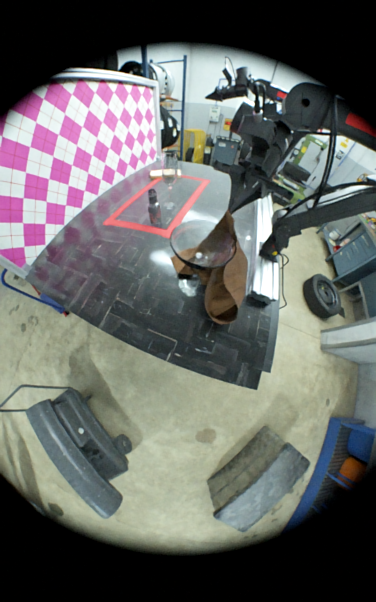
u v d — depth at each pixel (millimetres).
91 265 371
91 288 341
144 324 310
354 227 1430
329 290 1303
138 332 302
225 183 640
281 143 121
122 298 333
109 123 339
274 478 437
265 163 145
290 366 1079
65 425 542
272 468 476
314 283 1258
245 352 292
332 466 467
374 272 873
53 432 458
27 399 793
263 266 344
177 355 286
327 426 775
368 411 620
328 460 524
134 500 526
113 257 384
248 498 383
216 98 265
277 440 639
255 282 322
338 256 1425
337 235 1635
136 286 348
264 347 297
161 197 531
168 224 450
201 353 290
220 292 322
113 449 634
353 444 475
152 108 446
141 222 452
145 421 879
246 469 577
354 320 1296
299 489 493
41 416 475
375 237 818
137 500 530
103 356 1072
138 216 468
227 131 1989
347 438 563
